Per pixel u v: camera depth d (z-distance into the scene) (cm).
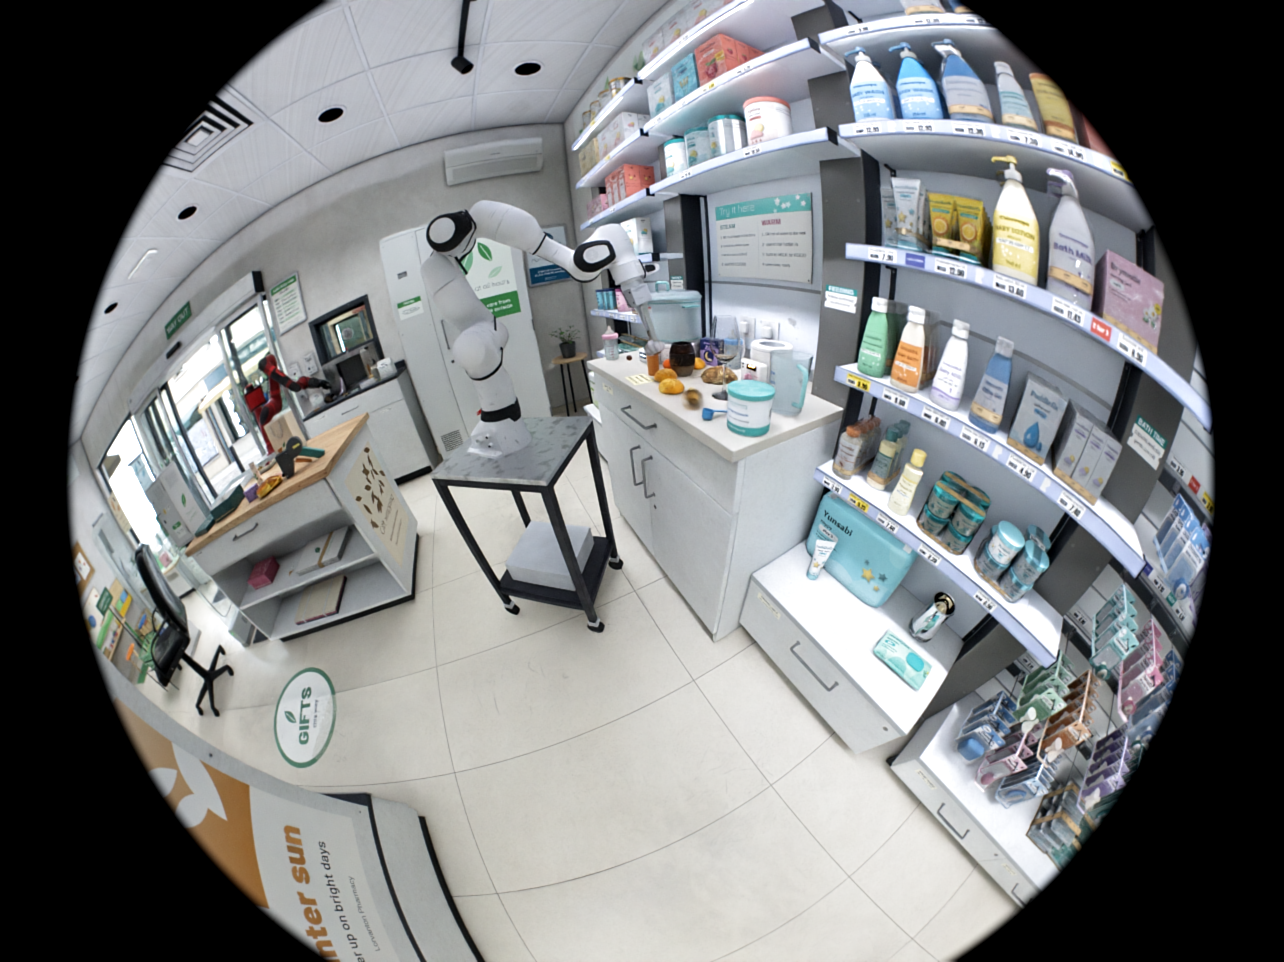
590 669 112.6
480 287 174.5
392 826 38.2
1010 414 40.2
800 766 71.7
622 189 106.7
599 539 141.2
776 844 50.4
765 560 98.6
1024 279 18.8
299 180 71.6
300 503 84.7
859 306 61.6
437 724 88.5
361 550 116.3
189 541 54.2
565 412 318.0
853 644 71.2
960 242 26.2
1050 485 23.7
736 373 104.6
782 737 82.1
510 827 59.3
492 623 130.6
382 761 68.8
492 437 90.1
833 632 75.8
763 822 58.2
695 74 44.2
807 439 75.8
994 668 41.7
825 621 79.2
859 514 78.9
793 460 77.1
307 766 51.1
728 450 65.3
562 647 121.0
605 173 120.5
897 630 70.5
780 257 84.5
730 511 76.1
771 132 44.4
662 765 80.2
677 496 101.2
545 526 135.8
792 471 79.4
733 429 69.4
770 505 82.2
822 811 55.9
